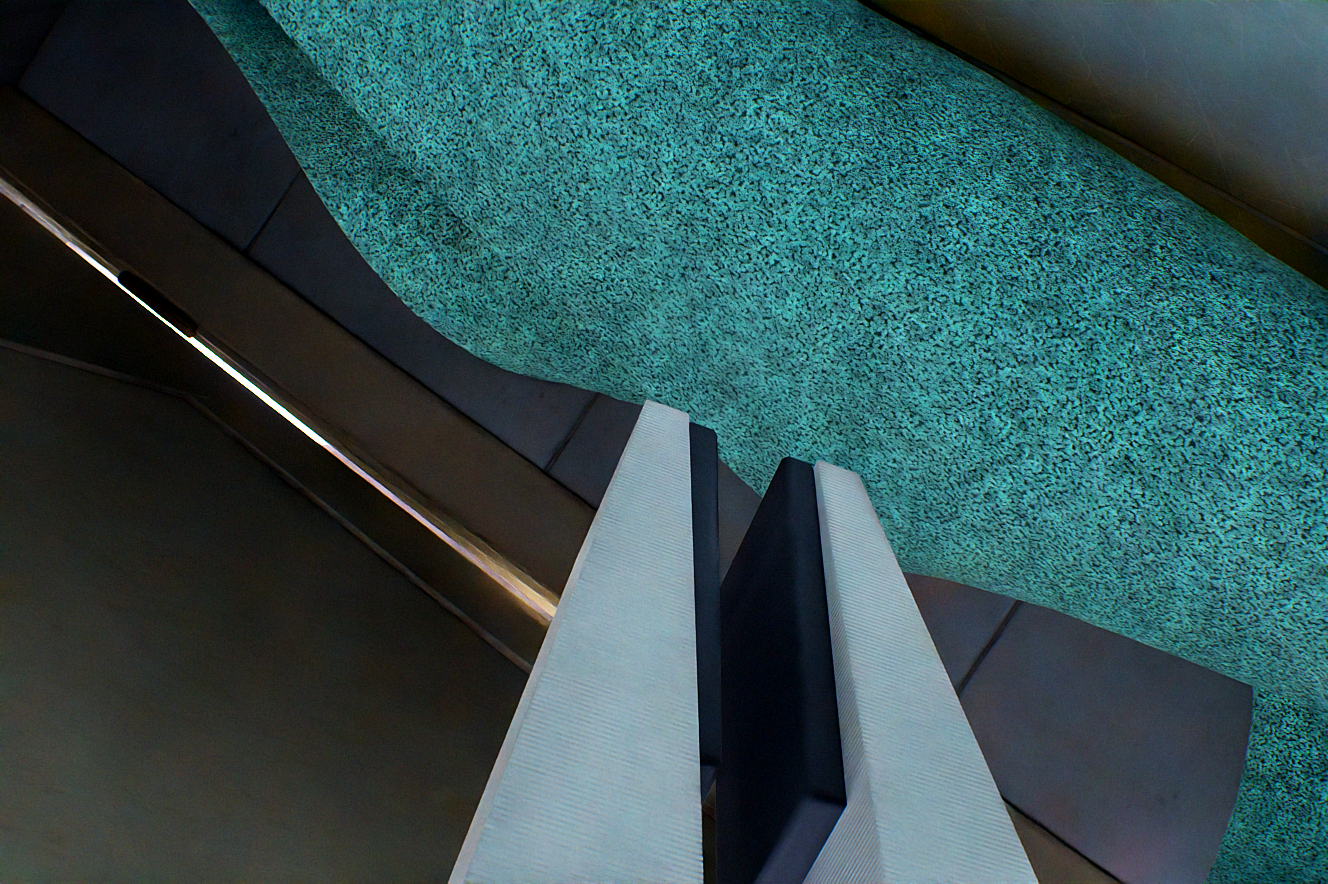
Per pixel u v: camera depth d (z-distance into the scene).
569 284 0.540
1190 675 1.085
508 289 0.591
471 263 0.596
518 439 1.291
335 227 1.389
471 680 1.019
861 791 0.088
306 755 0.783
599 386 0.587
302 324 1.366
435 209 0.605
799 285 0.497
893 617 0.103
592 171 0.520
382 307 1.357
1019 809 1.106
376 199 0.613
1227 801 1.060
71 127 1.517
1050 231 0.468
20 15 1.524
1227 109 0.449
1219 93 0.441
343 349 1.347
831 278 0.491
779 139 0.494
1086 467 0.468
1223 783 1.064
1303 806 0.526
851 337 0.492
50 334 1.186
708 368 0.525
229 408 1.283
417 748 0.870
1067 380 0.466
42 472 0.924
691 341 0.524
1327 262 0.524
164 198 1.447
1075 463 0.469
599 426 1.269
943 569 0.518
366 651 0.961
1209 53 0.417
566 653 0.088
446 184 0.548
